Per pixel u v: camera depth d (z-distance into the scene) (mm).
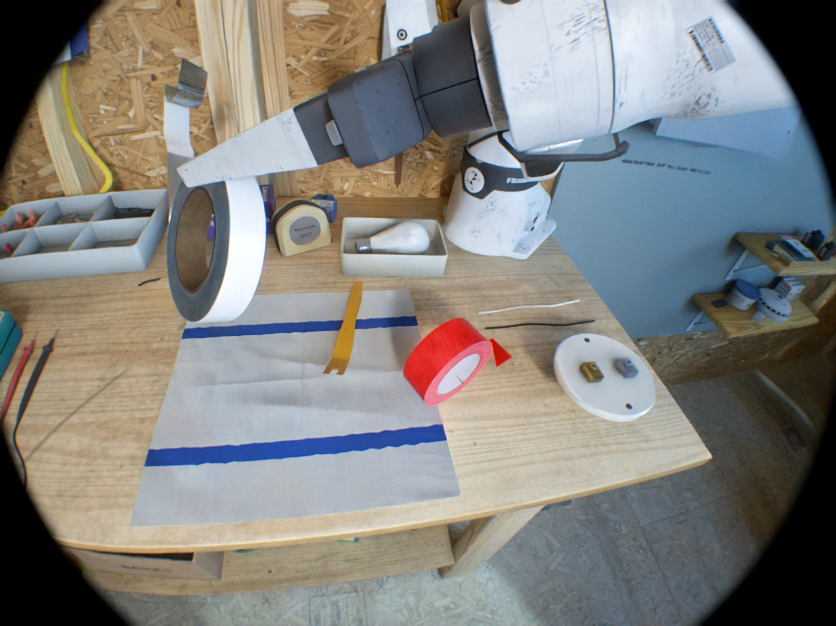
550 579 975
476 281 547
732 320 1010
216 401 361
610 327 502
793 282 1078
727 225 909
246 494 300
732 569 976
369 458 337
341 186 687
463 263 578
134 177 679
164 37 536
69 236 506
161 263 509
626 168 743
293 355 413
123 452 310
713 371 1546
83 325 411
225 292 248
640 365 395
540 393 410
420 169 691
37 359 366
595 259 907
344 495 310
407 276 540
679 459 360
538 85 150
